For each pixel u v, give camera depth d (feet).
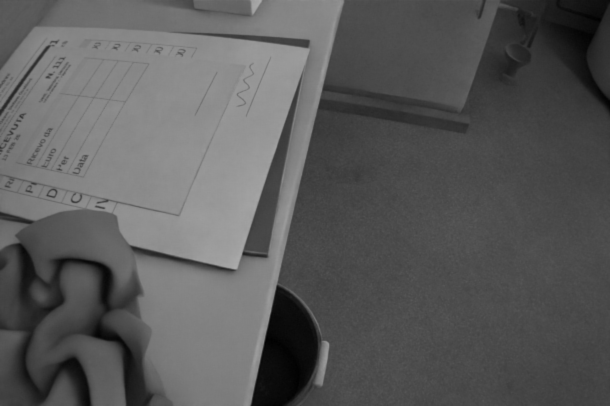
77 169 1.113
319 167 4.664
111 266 0.868
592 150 4.966
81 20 1.466
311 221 4.369
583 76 5.605
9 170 1.107
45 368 0.829
